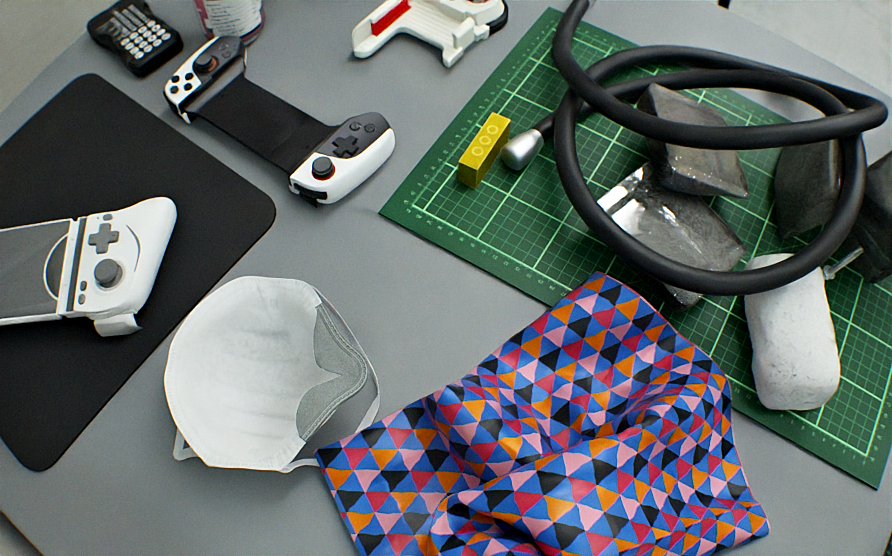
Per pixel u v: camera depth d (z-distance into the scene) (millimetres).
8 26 836
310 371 480
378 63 627
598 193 554
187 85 576
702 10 670
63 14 920
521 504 371
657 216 511
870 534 426
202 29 623
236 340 472
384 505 438
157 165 571
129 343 495
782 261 449
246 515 441
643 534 372
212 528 436
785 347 441
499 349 494
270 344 481
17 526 429
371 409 474
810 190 489
